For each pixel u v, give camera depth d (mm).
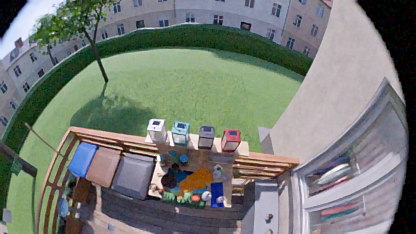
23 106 2022
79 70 5851
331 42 434
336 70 535
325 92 791
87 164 1305
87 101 3471
